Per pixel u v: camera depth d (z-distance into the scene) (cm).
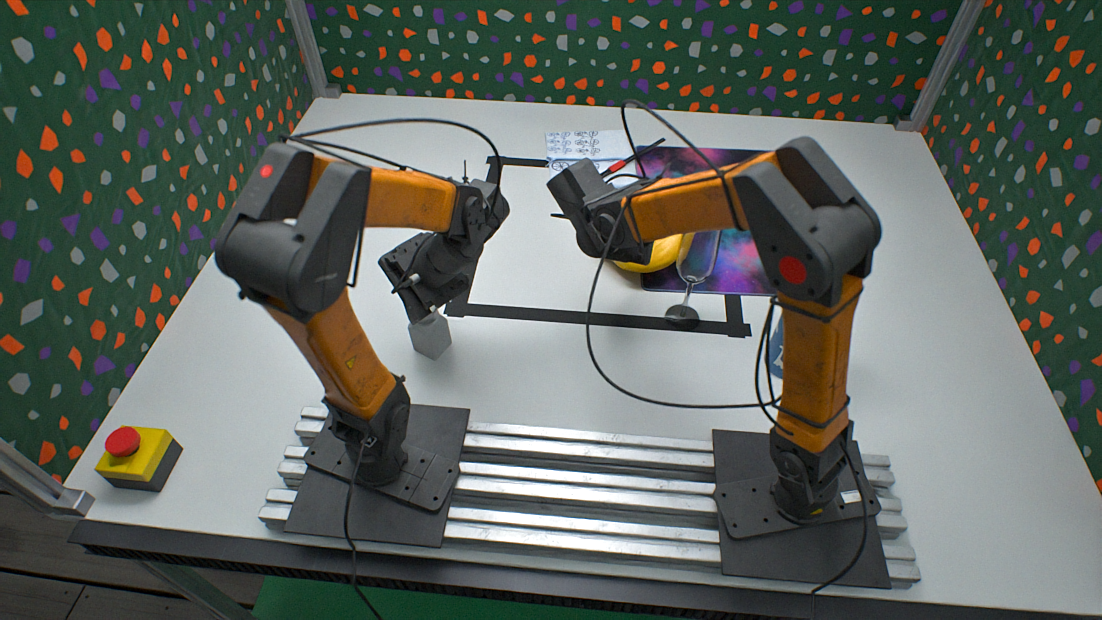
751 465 81.3
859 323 103.5
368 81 147.5
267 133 129.1
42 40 75.4
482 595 78.7
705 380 95.8
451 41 138.2
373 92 149.6
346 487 79.0
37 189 76.6
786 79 137.5
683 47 134.4
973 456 87.4
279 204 51.7
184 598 160.2
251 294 52.8
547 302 106.1
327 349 58.0
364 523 75.9
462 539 75.7
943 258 113.9
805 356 60.4
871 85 136.6
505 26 134.5
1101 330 85.8
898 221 120.6
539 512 81.8
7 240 73.1
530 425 90.4
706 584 76.4
